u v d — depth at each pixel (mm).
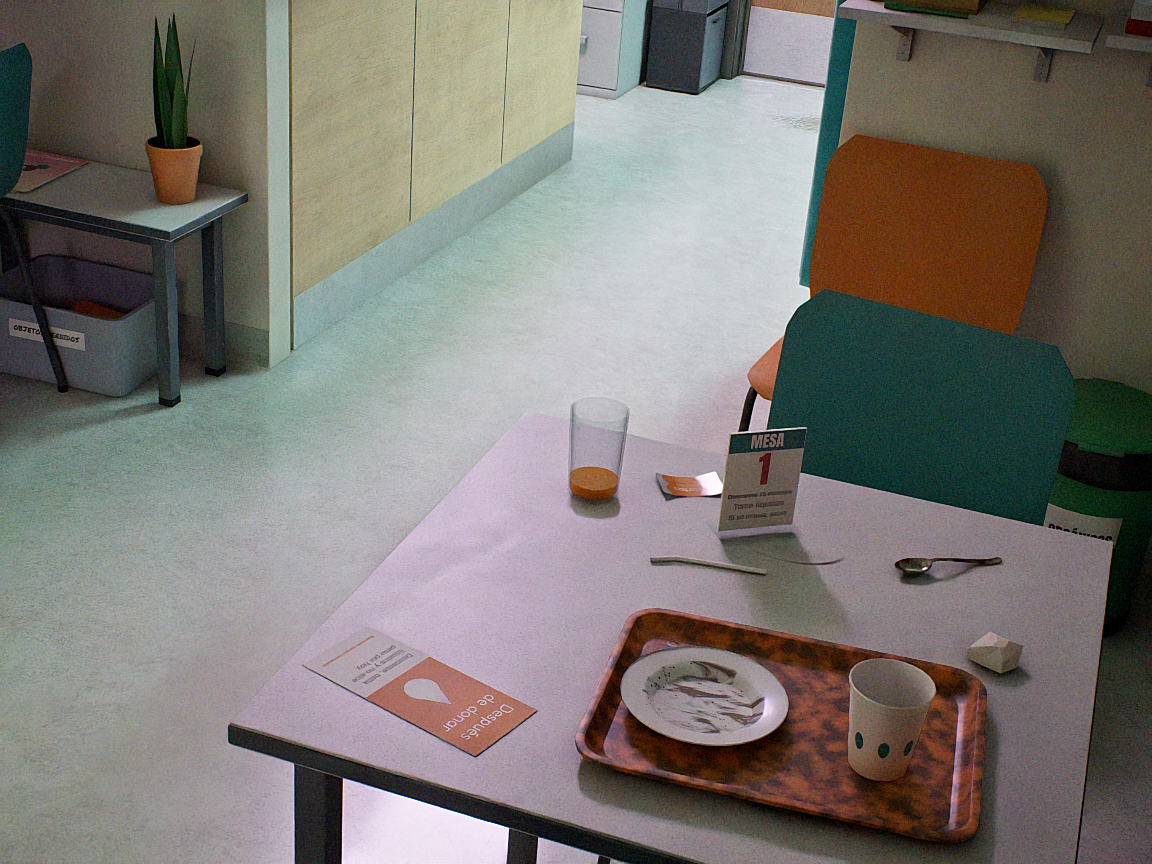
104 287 3956
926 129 3146
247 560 3142
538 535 1824
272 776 2563
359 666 1568
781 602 1732
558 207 5227
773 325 4441
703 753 1479
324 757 1451
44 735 2615
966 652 1670
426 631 1633
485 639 1628
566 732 1499
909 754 1454
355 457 3562
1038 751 1525
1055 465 2263
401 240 4518
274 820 2470
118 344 3681
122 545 3159
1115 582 3057
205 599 3008
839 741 1510
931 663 1611
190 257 3898
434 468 3542
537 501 1896
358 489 3432
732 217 5263
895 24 2842
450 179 4751
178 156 3560
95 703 2700
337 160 4056
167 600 2996
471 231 4958
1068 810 1449
